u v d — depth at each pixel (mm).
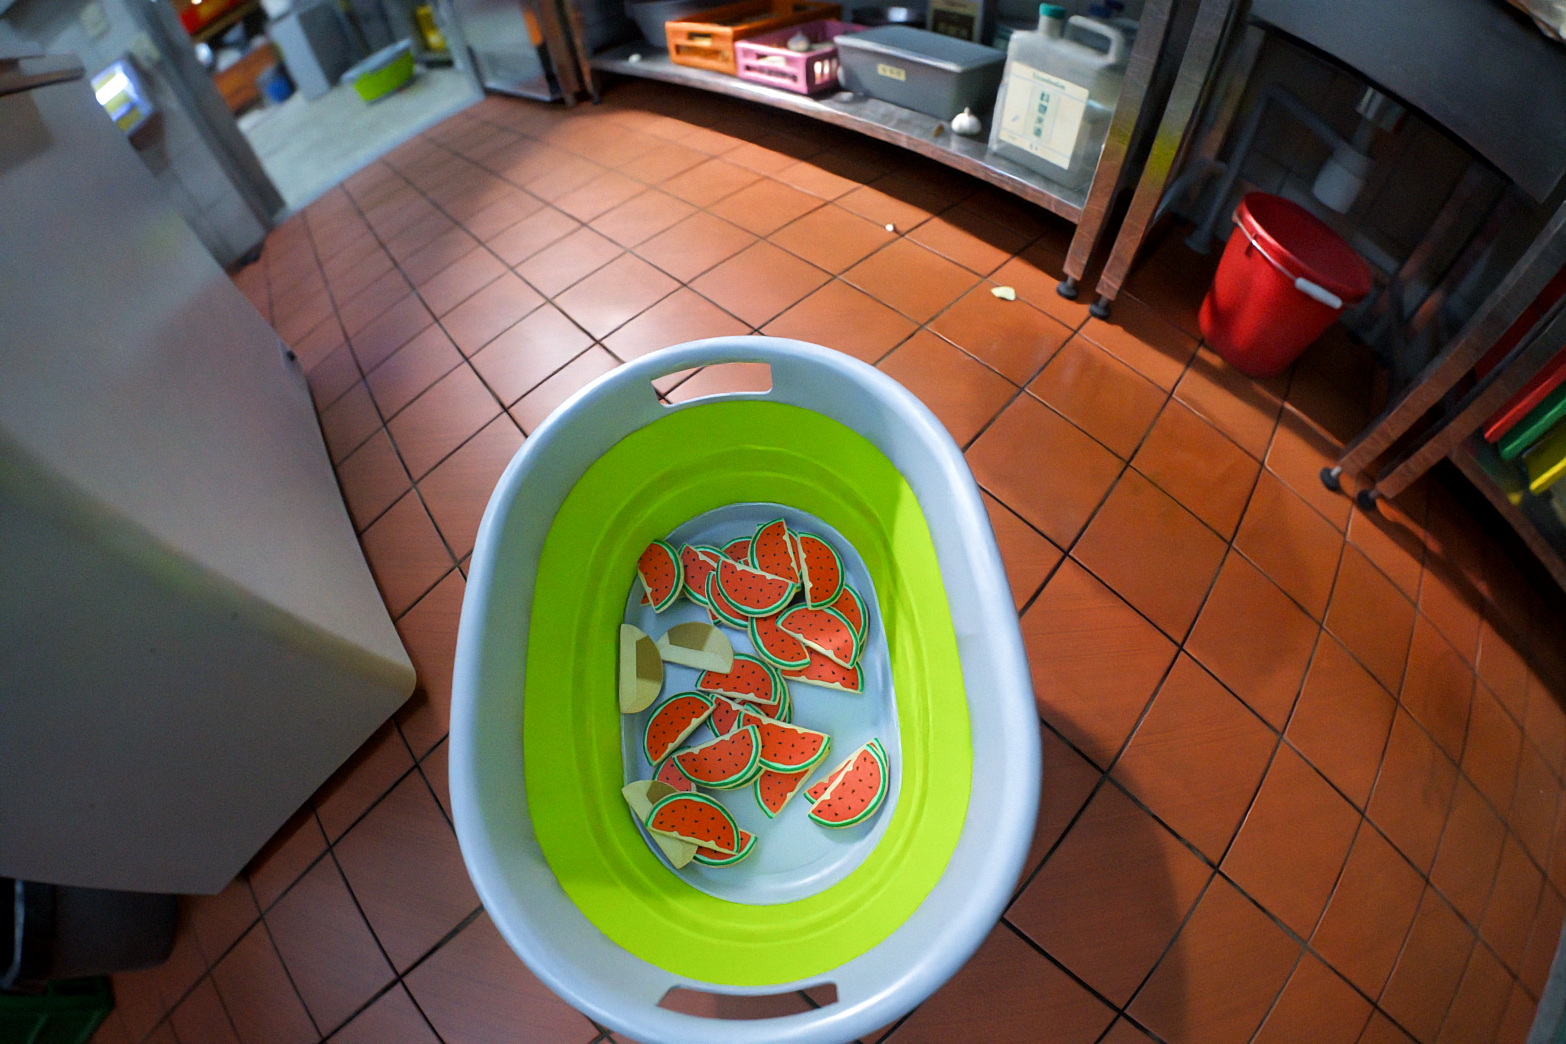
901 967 277
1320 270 712
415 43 2369
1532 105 172
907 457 494
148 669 262
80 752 211
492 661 394
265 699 384
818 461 598
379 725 541
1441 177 527
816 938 372
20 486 135
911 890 364
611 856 427
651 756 554
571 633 511
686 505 656
